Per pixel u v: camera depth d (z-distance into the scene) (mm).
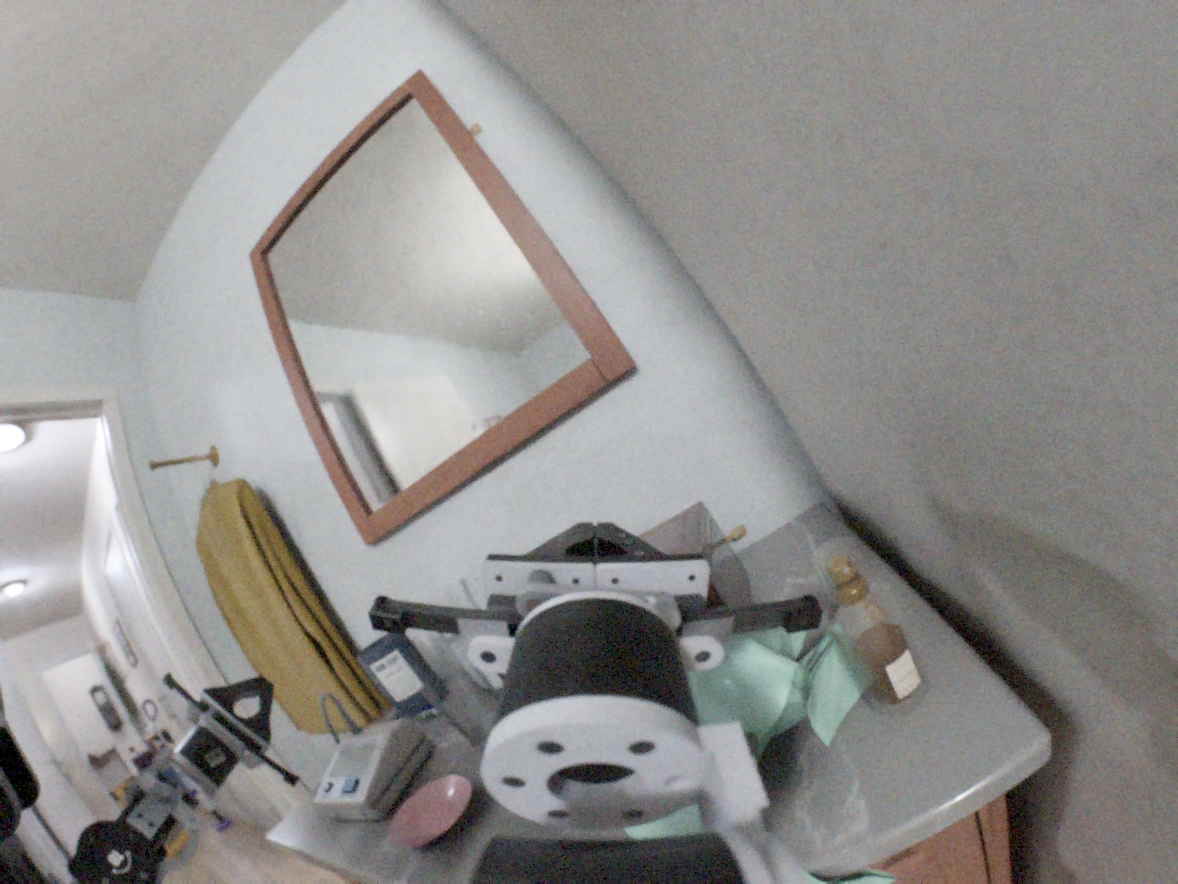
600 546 198
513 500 621
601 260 578
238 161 793
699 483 559
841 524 411
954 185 70
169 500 877
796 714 203
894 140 80
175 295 878
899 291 125
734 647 212
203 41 514
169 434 904
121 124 498
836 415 294
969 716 117
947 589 209
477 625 134
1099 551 59
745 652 204
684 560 149
